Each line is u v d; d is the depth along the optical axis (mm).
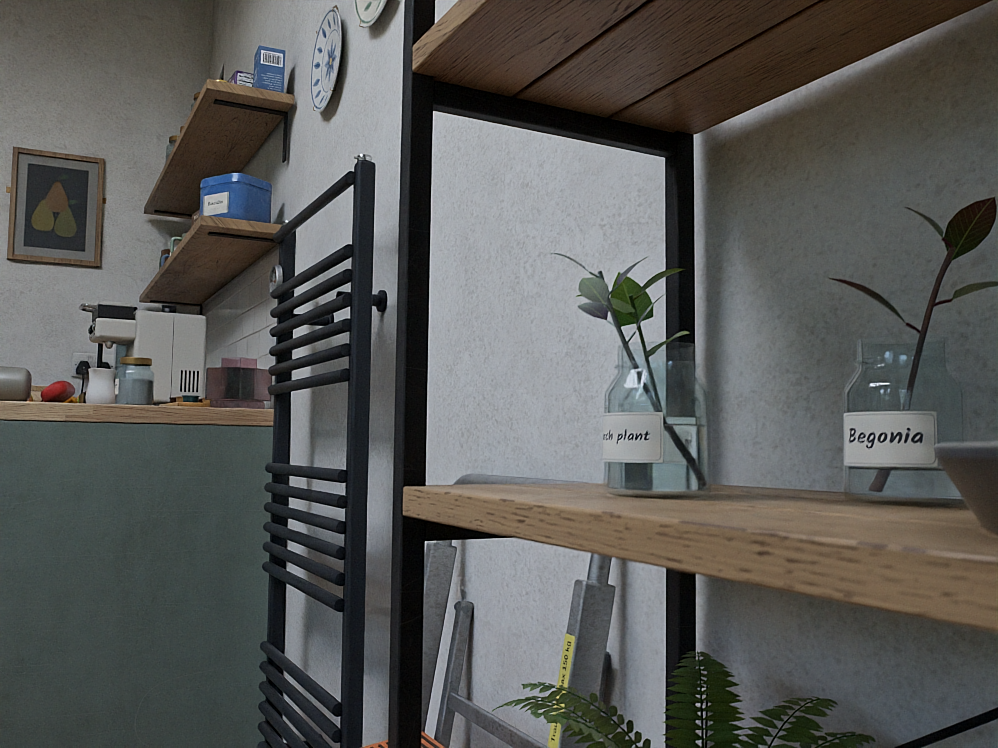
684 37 624
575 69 681
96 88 3268
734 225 797
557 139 1080
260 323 2411
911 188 635
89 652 1875
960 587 265
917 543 293
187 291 2999
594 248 997
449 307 1337
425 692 1203
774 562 332
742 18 595
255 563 2050
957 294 476
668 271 663
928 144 624
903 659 622
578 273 1024
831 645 678
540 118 747
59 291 3169
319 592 1499
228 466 2036
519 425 1129
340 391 1787
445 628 1296
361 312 1454
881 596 290
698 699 631
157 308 3322
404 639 659
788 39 624
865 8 577
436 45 648
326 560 1817
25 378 1954
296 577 1645
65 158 3188
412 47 693
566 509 463
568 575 1011
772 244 754
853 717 657
